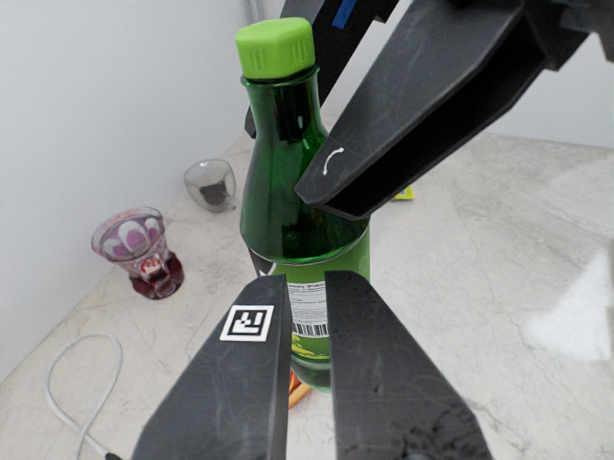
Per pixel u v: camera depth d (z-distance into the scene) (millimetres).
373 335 105
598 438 381
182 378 99
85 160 538
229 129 852
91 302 585
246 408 89
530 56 95
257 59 110
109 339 533
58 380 496
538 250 559
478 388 429
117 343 518
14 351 509
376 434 81
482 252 568
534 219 604
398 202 670
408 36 100
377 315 111
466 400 421
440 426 81
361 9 145
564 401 409
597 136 706
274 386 94
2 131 432
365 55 785
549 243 566
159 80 628
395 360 97
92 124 534
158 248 506
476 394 424
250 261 609
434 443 78
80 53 493
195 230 678
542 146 740
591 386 417
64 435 444
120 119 576
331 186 111
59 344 536
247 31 113
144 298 579
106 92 542
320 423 421
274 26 112
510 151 740
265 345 106
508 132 773
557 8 83
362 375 94
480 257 562
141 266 510
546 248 560
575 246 556
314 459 396
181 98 686
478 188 673
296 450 405
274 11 801
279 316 115
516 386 426
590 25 80
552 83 675
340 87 864
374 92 106
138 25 565
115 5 523
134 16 555
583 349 447
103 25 513
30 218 485
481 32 84
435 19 94
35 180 480
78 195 541
